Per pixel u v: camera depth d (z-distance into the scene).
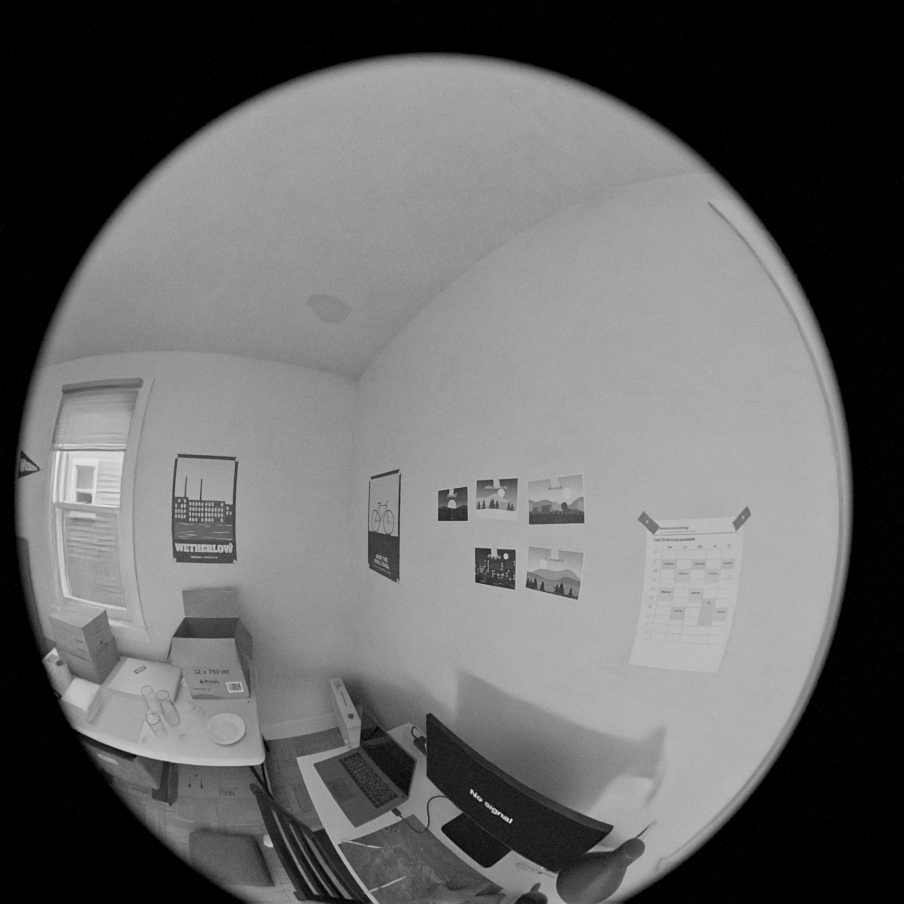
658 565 0.308
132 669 0.351
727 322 0.127
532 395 0.549
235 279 0.537
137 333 0.406
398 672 1.025
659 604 0.294
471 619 0.683
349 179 0.291
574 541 0.460
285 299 0.773
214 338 0.833
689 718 0.159
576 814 0.140
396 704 1.045
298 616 1.327
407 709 0.957
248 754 0.423
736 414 0.167
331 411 1.525
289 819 0.252
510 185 0.319
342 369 1.490
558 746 0.385
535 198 0.346
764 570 0.113
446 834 0.283
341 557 1.552
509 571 0.590
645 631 0.305
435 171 0.296
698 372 0.222
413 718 0.914
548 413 0.515
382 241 0.579
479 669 0.639
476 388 0.705
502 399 0.626
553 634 0.473
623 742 0.260
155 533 0.749
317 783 0.425
